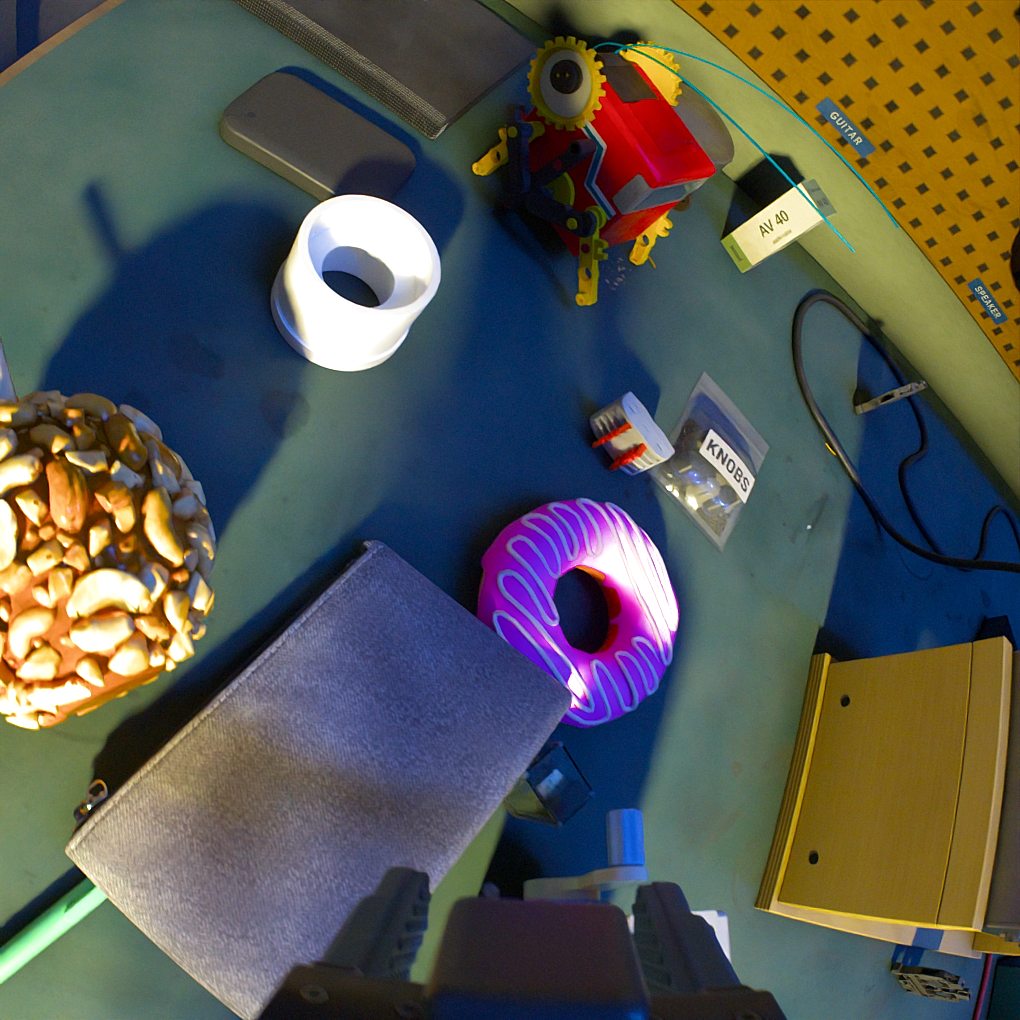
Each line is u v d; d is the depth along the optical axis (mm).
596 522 298
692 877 315
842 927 347
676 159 317
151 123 271
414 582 262
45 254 232
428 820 211
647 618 302
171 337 255
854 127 435
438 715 233
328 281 301
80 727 201
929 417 610
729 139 448
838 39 381
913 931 385
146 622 155
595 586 333
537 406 344
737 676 368
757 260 471
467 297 341
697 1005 83
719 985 99
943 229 475
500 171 381
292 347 282
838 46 386
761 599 395
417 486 297
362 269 302
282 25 320
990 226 452
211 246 274
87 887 179
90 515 146
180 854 182
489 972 66
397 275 287
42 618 133
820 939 351
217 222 278
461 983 63
